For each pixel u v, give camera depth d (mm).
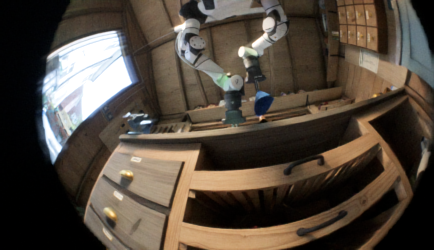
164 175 284
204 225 282
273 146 430
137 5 1045
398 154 302
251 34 1628
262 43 591
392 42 316
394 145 400
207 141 413
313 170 237
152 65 1789
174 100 1886
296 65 1677
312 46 1596
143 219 138
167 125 1547
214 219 370
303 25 1537
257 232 141
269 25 478
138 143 446
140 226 113
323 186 303
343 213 94
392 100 311
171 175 286
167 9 1283
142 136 444
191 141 416
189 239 123
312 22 1508
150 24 1388
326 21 1050
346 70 1189
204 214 319
